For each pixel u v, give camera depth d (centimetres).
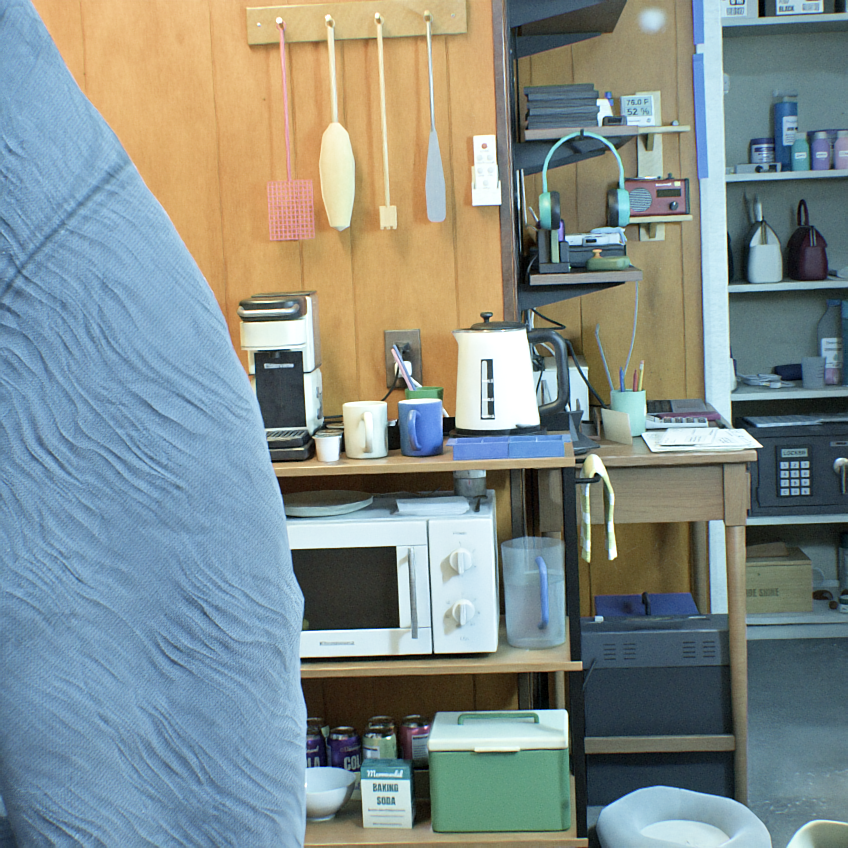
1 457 82.4
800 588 496.5
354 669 310.1
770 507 491.5
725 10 480.5
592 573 440.8
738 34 504.9
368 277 342.6
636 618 371.3
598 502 349.8
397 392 344.9
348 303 343.4
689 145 426.8
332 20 333.3
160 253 83.9
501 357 320.3
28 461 82.5
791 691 441.7
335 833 319.3
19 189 82.1
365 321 343.6
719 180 426.4
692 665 357.7
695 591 433.6
